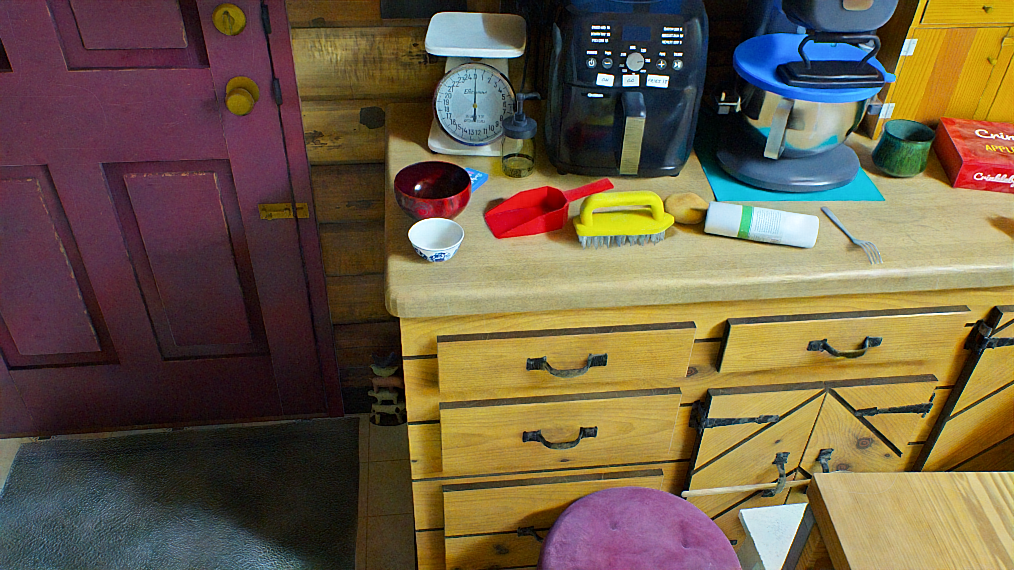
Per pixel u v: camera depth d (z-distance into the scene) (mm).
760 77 1356
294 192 1778
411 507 2002
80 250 1809
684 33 1319
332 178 1788
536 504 1551
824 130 1371
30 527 1925
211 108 1640
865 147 1595
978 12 1463
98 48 1552
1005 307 1380
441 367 1302
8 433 2144
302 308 1980
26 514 1951
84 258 1823
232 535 1922
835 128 1373
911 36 1488
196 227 1816
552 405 1387
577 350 1313
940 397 1523
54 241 1796
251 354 2062
